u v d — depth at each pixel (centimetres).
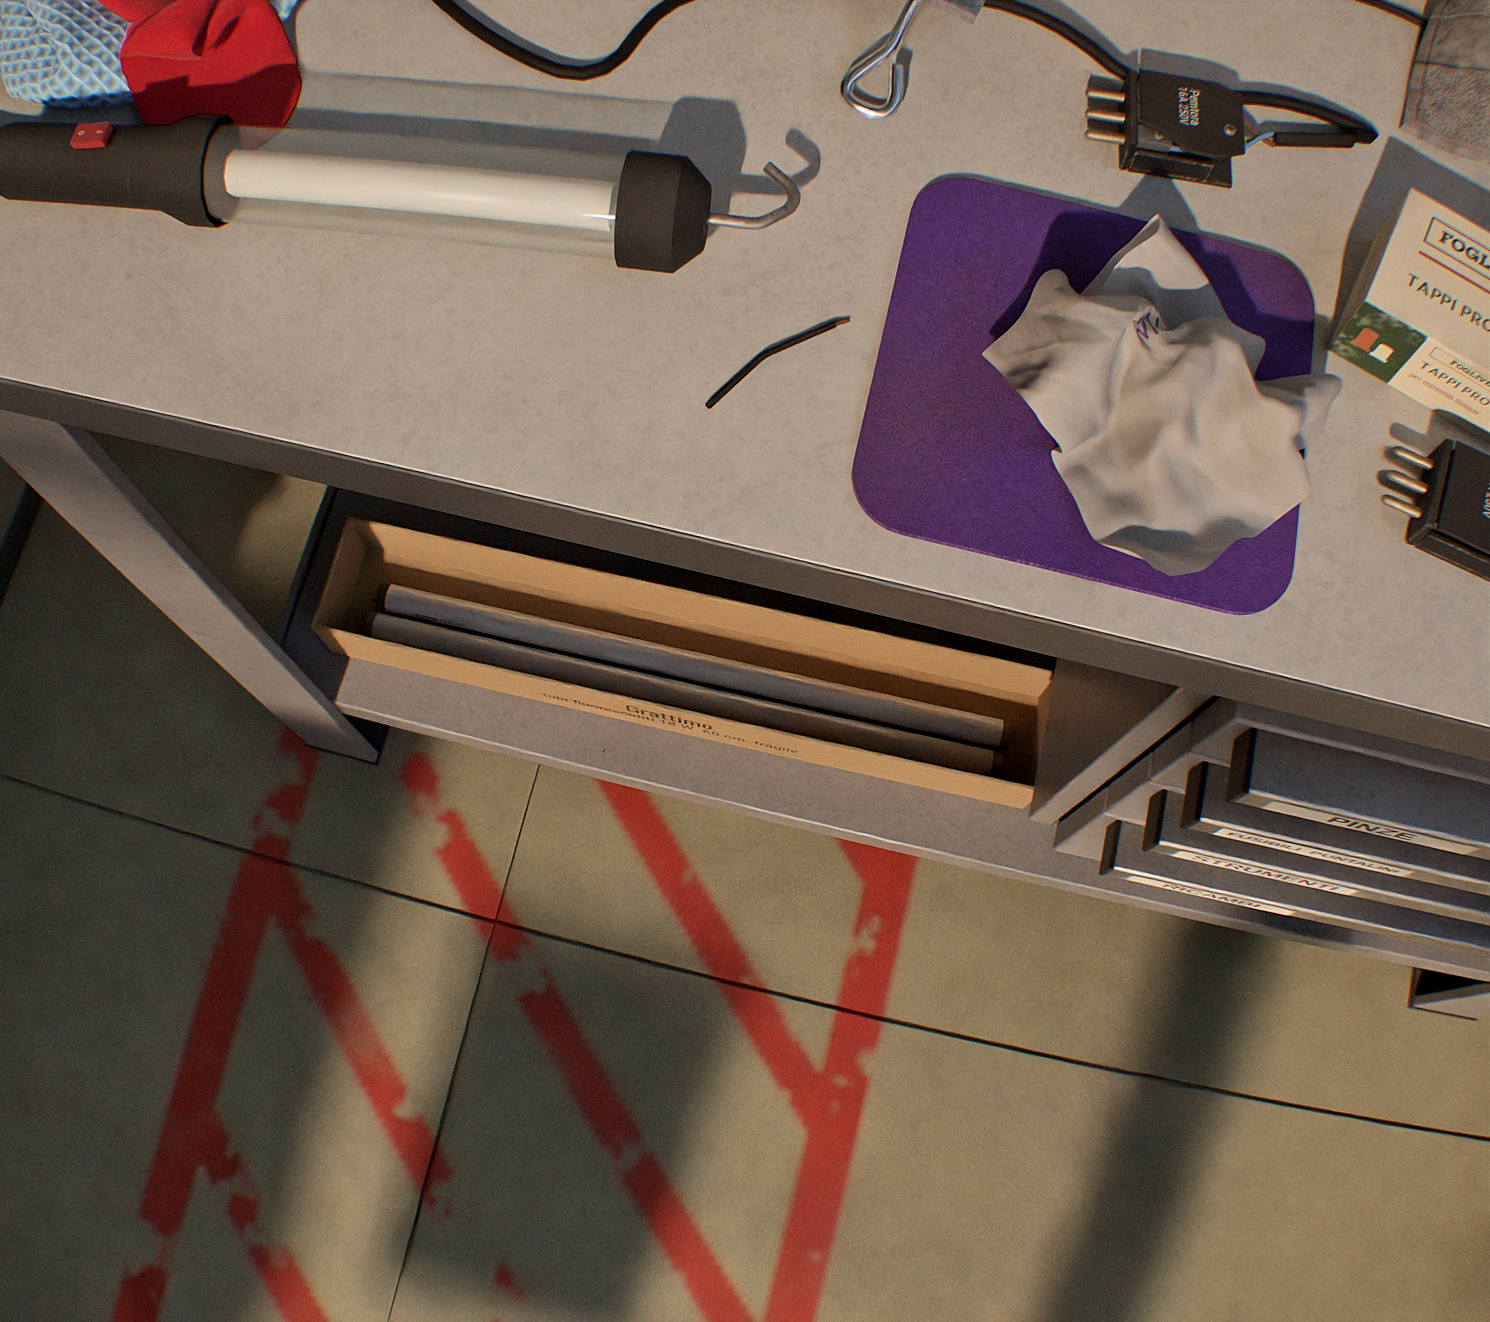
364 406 60.6
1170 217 64.5
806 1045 138.5
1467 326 57.9
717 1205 133.3
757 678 126.8
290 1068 136.6
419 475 59.7
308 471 62.4
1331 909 91.6
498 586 131.8
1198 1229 132.7
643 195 58.4
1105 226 63.8
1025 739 128.0
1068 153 65.6
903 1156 135.1
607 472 59.7
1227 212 64.7
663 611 130.5
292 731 147.8
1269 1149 135.3
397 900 142.4
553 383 61.1
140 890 141.9
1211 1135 135.8
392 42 67.2
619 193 58.5
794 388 61.2
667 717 123.7
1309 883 83.4
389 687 128.9
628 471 59.8
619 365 61.4
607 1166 134.3
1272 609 58.3
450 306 62.2
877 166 65.0
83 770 145.9
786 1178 134.3
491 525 134.2
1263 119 66.7
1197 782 76.7
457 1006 139.1
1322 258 64.1
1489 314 58.2
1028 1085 137.4
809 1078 137.5
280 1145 134.1
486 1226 132.1
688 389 61.1
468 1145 134.7
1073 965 141.4
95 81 63.5
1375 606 58.4
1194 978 141.0
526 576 130.0
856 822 125.7
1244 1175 134.5
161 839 143.7
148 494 156.4
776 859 144.5
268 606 152.3
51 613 151.6
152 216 63.7
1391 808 68.5
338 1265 130.4
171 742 147.2
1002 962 141.4
